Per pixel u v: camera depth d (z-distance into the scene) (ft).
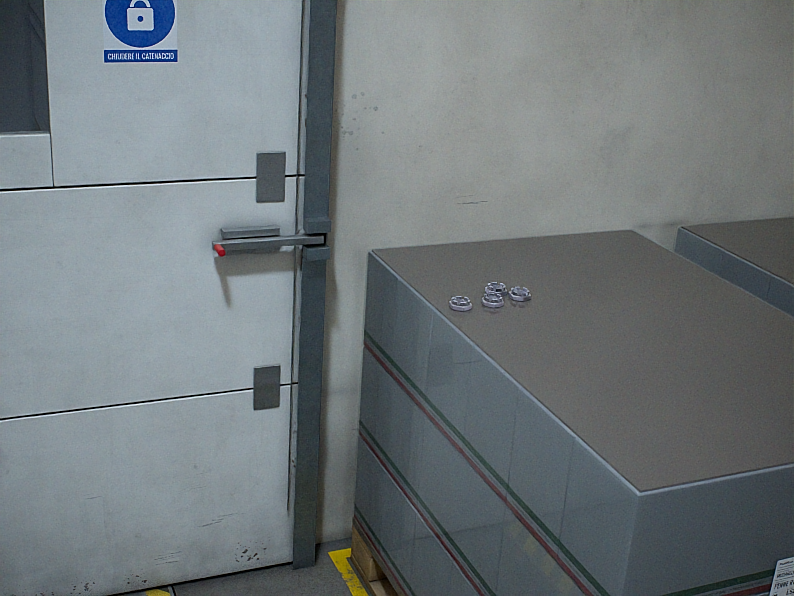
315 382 9.200
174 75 7.856
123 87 7.747
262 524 9.608
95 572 9.131
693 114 10.097
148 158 8.007
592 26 9.338
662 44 9.681
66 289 8.133
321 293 8.907
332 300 9.347
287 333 8.997
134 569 9.269
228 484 9.318
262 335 8.914
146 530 9.172
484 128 9.300
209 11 7.783
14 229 7.819
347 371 9.672
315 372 9.163
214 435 9.087
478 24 8.920
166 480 9.068
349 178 8.985
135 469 8.918
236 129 8.185
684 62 9.843
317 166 8.479
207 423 9.019
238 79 8.049
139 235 8.198
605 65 9.533
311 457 9.466
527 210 9.778
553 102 9.468
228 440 9.157
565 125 9.602
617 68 9.592
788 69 10.335
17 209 7.775
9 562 8.786
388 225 9.288
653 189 10.239
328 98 8.307
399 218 9.304
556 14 9.162
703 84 10.015
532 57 9.225
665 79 9.832
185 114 7.993
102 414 8.622
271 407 9.200
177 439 8.966
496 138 9.381
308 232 8.532
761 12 9.969
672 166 10.225
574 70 9.431
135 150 7.948
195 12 7.748
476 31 8.936
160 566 9.359
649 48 9.644
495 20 8.965
